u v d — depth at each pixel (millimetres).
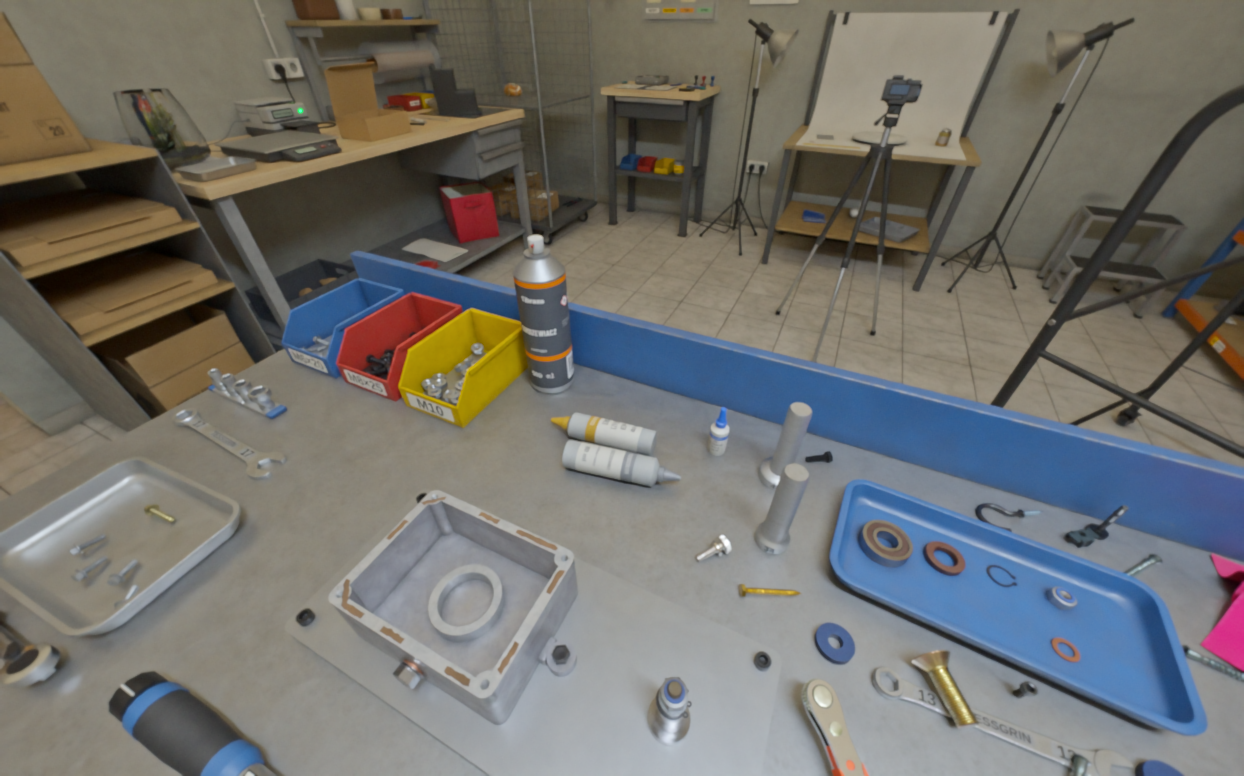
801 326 2509
